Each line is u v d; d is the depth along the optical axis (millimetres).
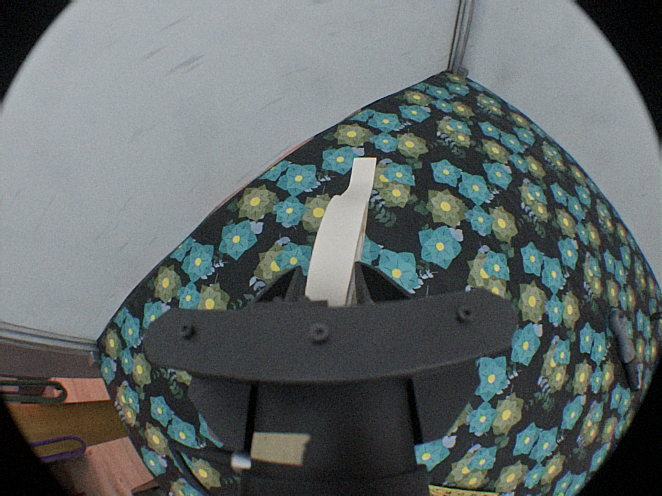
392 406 56
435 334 51
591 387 177
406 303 59
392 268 330
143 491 524
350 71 357
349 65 343
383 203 368
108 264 291
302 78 314
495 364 254
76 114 121
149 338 55
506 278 296
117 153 198
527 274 291
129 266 333
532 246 305
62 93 92
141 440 255
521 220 324
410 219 353
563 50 188
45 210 146
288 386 61
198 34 161
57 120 104
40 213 141
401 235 345
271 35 221
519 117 421
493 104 444
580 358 209
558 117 327
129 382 303
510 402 224
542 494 117
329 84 353
